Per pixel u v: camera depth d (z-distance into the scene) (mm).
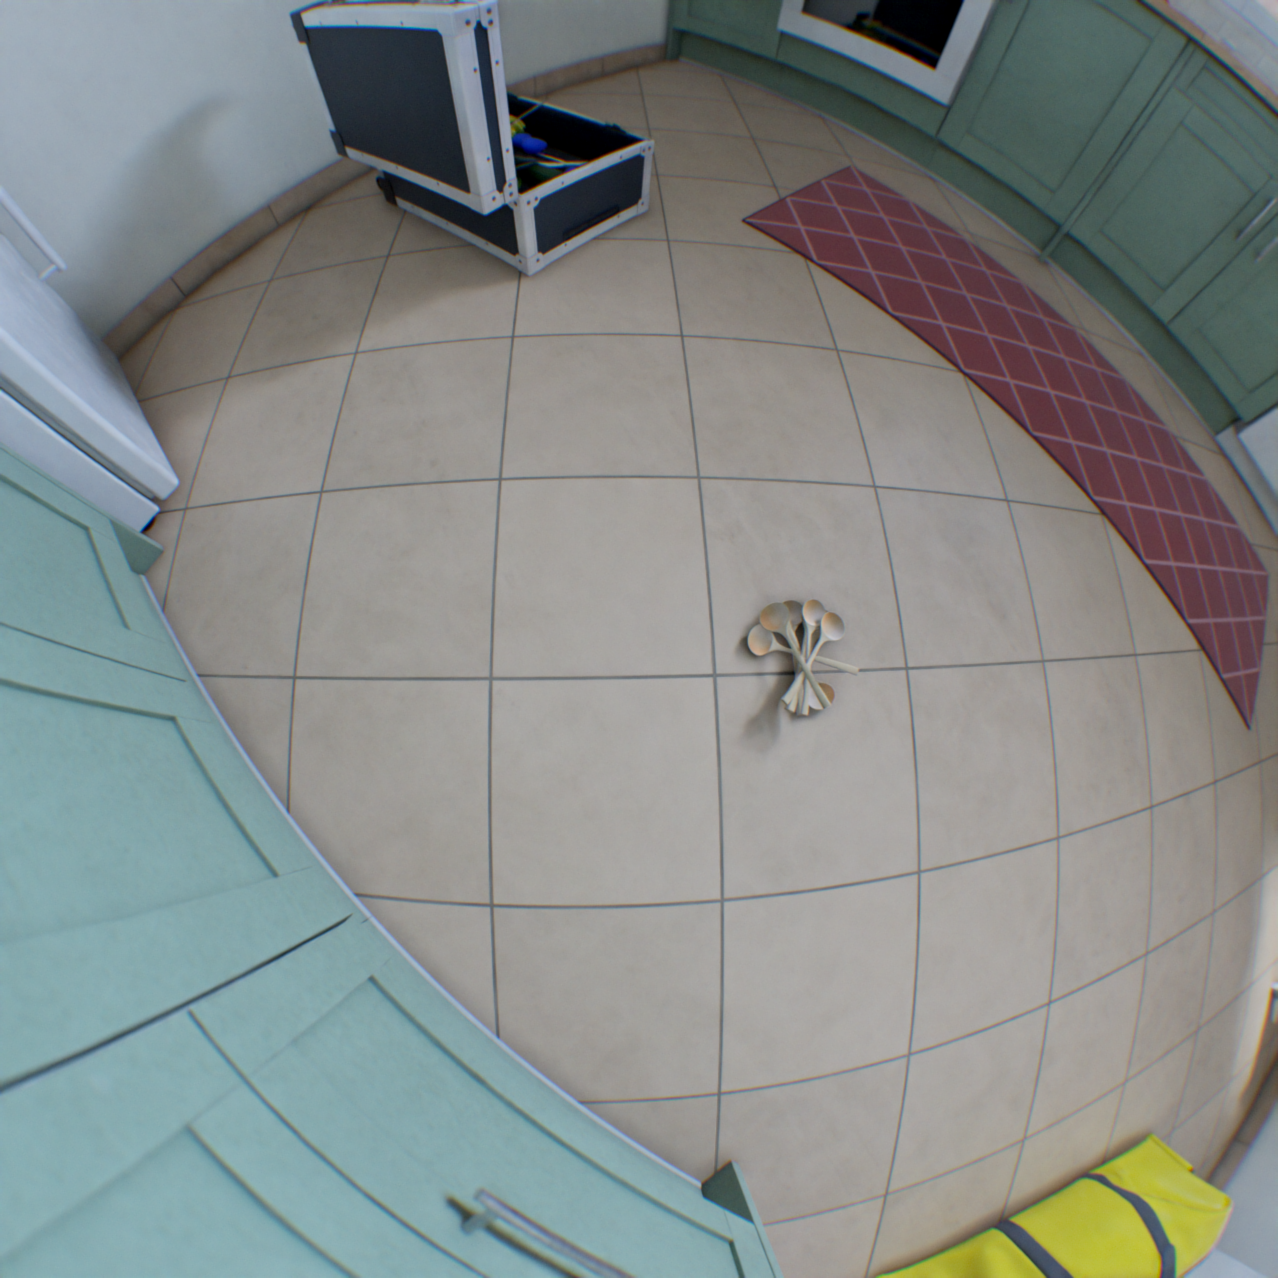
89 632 412
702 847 672
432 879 653
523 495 794
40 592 368
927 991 612
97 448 564
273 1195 153
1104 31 380
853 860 667
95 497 610
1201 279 662
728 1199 468
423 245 954
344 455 811
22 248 504
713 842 674
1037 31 510
